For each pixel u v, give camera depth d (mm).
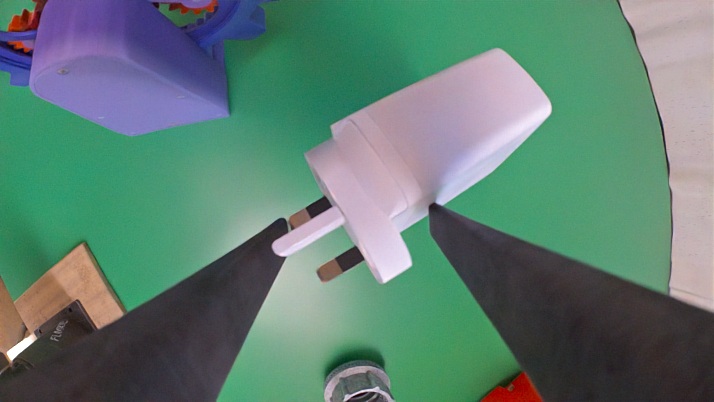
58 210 175
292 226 109
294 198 224
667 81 312
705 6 148
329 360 242
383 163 77
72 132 174
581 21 288
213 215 211
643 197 352
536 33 267
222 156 209
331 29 218
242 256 65
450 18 241
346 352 245
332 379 219
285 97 216
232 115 208
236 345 51
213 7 122
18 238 161
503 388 282
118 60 75
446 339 268
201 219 209
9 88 142
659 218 382
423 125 79
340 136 85
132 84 99
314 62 218
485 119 79
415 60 236
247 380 226
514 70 84
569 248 301
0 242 152
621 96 318
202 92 148
